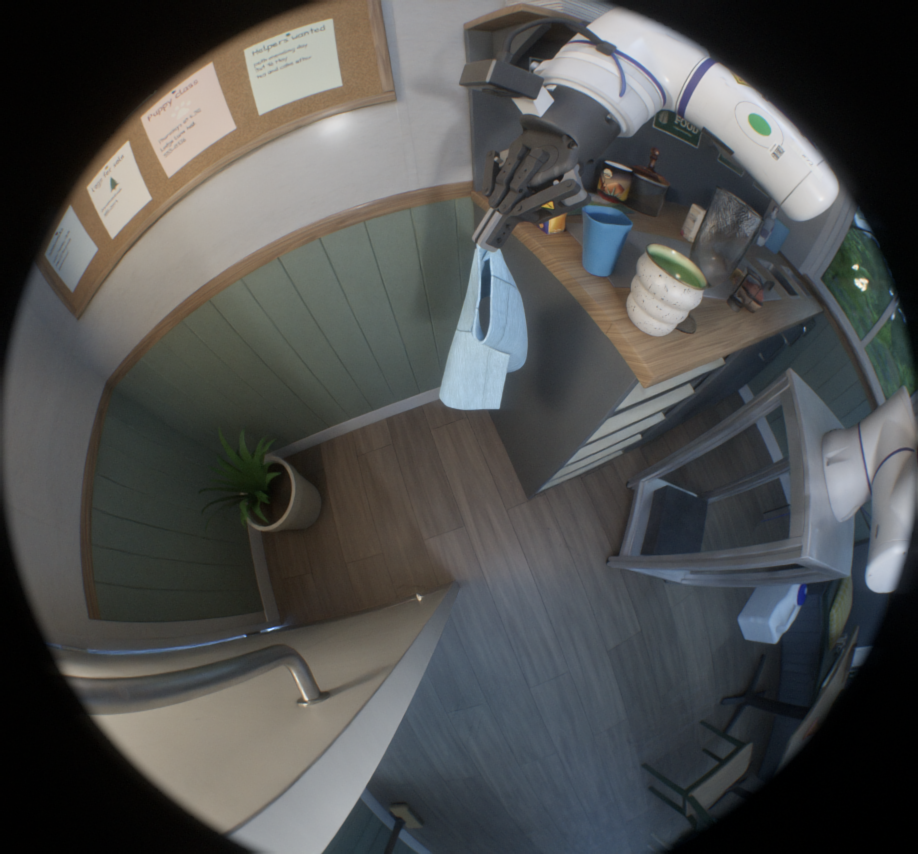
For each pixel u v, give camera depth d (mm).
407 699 192
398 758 687
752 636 648
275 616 947
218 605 664
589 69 53
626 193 437
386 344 906
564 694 801
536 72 81
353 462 1244
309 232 468
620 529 1058
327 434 1250
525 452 945
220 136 153
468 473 1197
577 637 902
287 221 421
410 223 550
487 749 707
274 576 1049
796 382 282
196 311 469
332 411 1116
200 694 60
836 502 166
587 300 344
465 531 1106
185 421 746
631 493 1112
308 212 427
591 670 833
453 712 802
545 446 742
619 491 1120
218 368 660
